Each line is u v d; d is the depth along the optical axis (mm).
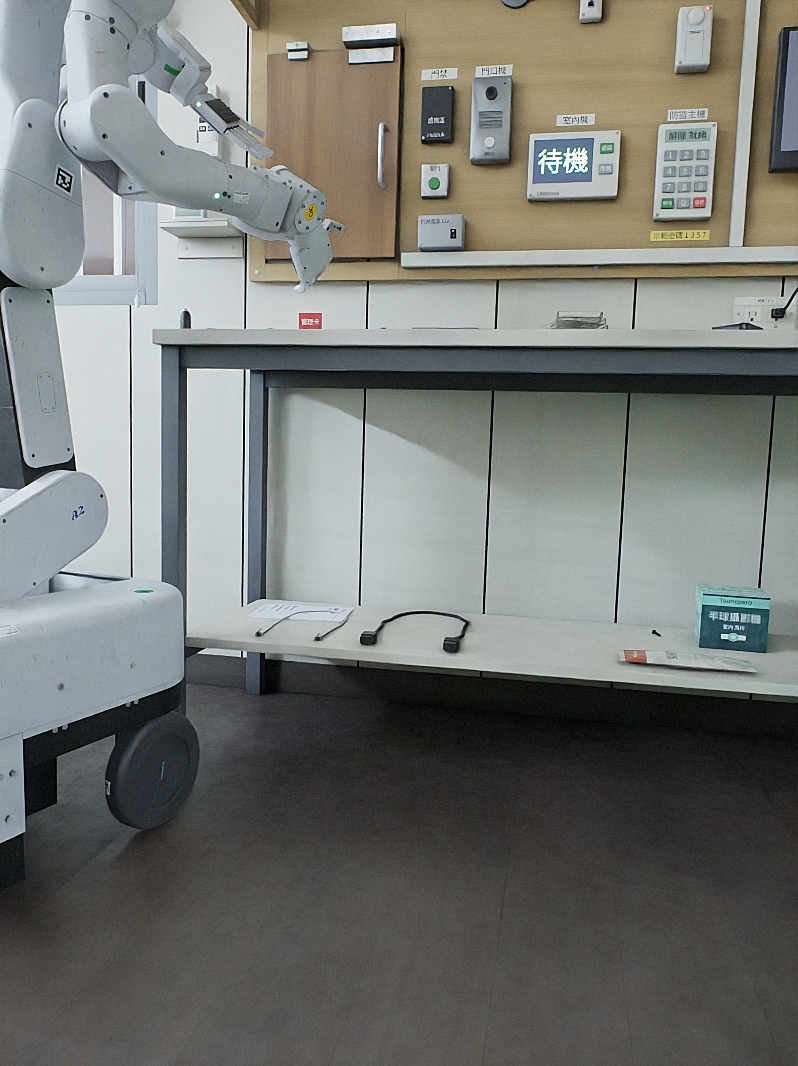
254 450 1941
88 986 918
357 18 1817
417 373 1853
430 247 1799
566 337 1345
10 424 1236
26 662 1032
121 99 1102
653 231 1739
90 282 2077
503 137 1752
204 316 1987
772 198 1688
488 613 1922
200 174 1226
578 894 1142
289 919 1060
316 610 1841
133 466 2063
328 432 1955
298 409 1964
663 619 1845
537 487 1871
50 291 1269
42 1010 877
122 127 1112
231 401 1995
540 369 1375
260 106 1879
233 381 1989
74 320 2055
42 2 1199
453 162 1807
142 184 1156
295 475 1982
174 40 1595
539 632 1709
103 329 2042
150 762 1271
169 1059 813
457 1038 855
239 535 2026
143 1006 888
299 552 1999
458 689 1949
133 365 2036
